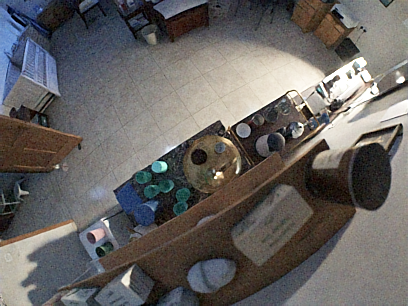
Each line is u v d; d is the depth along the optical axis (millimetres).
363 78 1371
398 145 301
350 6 1216
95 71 1976
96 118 1913
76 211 1812
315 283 200
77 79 1973
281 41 2002
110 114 1914
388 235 156
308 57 1983
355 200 154
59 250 1270
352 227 251
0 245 518
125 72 1963
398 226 149
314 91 1364
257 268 271
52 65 1849
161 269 271
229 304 264
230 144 978
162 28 1886
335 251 234
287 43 2000
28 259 777
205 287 222
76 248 1558
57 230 1422
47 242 1163
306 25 1855
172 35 1847
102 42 2027
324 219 276
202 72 1950
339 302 131
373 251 161
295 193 215
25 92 1284
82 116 1918
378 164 146
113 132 1895
